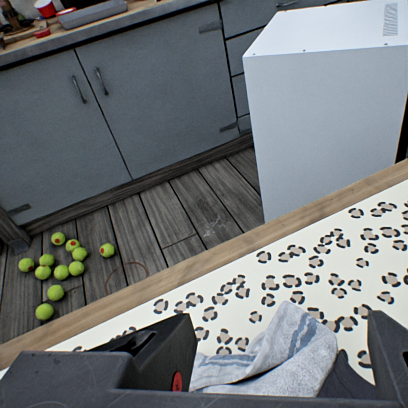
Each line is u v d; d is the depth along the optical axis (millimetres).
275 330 337
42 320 1423
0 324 1437
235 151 2065
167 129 1746
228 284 427
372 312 108
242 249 467
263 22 1628
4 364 407
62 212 1846
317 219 481
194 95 1700
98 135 1626
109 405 68
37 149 1553
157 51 1517
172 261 1508
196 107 1740
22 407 72
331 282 400
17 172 1576
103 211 1891
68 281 1545
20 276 1633
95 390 72
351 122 944
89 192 1775
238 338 371
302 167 1107
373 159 994
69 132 1566
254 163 1944
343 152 1015
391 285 382
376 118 910
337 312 371
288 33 1007
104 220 1828
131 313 424
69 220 1892
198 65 1623
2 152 1503
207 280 439
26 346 420
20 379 78
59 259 1668
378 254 416
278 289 407
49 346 413
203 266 459
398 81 830
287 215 499
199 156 1985
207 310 405
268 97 986
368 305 370
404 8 965
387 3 1031
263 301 399
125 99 1580
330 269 414
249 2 1552
